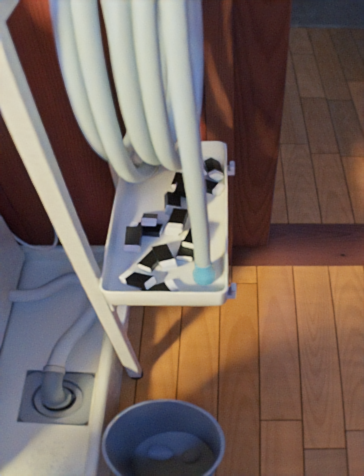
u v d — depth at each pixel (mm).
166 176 917
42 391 979
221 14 696
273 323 1182
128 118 511
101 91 483
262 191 1123
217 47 747
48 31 737
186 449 1005
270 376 1101
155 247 787
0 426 975
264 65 837
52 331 1107
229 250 1228
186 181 561
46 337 1098
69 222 614
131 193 896
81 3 416
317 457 981
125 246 807
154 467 985
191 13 605
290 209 1392
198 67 673
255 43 799
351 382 1078
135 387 1103
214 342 1161
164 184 905
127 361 1020
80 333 1067
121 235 839
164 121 515
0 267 1054
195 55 659
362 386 1070
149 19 426
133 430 937
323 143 1550
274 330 1170
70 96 499
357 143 1543
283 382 1090
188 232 801
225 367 1121
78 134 928
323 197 1413
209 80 802
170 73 435
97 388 970
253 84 873
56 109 876
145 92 482
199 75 681
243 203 1163
